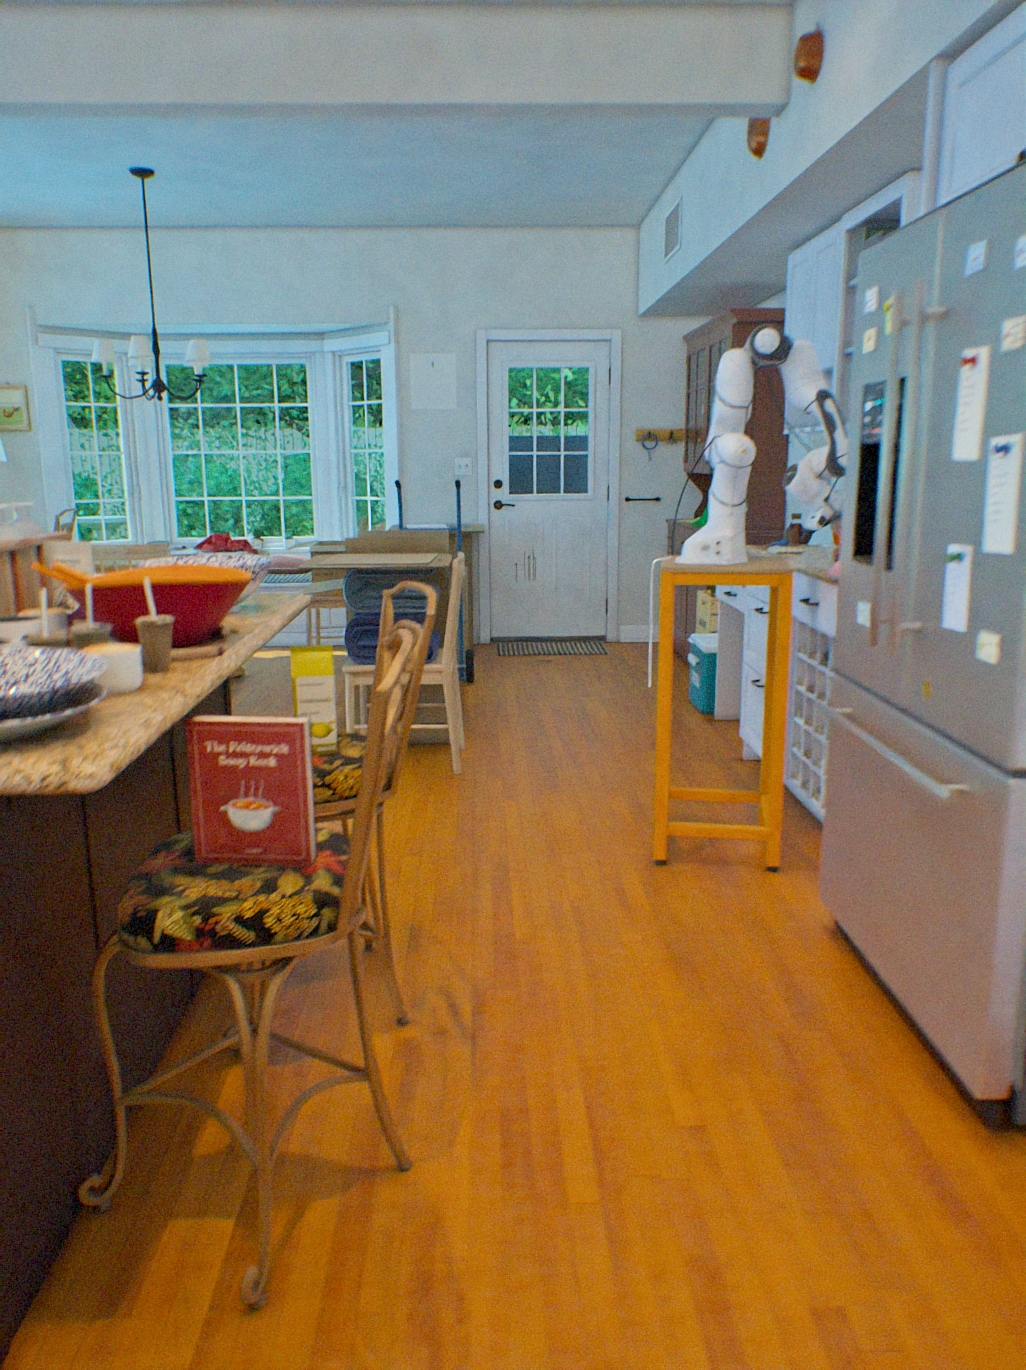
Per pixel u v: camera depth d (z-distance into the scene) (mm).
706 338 6117
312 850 1681
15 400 6707
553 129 4645
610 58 3409
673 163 5198
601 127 4623
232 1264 1641
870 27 2746
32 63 3364
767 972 2556
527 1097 2064
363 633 4413
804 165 3307
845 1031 2291
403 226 6554
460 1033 2296
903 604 2198
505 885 3090
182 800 2376
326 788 2162
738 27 3400
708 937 2745
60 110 3455
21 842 1552
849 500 2508
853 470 2479
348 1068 1820
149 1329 1519
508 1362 1459
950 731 1987
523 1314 1541
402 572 4069
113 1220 1738
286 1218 1740
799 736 3685
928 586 2075
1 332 6625
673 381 6808
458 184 5562
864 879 2444
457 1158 1885
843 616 2560
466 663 5794
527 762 4338
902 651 2207
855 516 2462
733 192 4211
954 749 1975
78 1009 1761
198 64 3379
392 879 3141
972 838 1904
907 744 2188
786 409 4705
